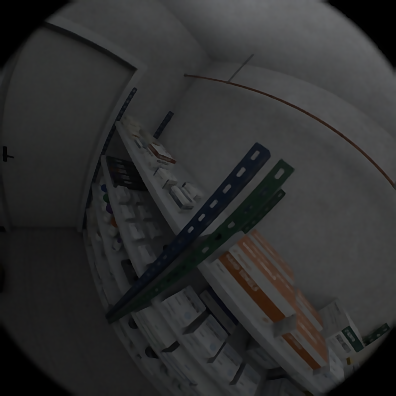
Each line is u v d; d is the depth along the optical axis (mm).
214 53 815
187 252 805
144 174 517
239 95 783
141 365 619
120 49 530
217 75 904
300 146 568
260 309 249
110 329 840
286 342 190
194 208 554
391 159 248
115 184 812
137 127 848
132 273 770
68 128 752
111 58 586
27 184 704
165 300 433
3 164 426
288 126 603
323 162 498
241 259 291
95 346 604
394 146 224
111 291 828
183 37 664
